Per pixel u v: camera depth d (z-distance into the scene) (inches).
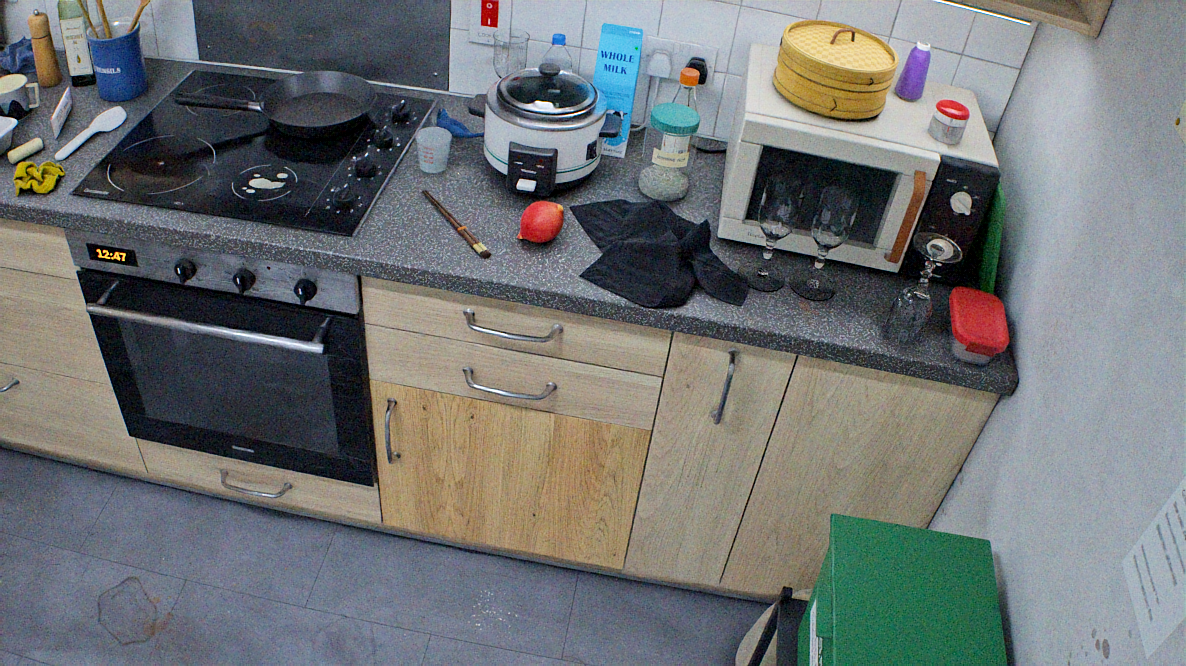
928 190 63.06
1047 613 52.26
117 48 69.18
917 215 64.54
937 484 72.85
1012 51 70.13
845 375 66.21
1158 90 48.11
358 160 68.39
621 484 77.13
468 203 67.79
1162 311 45.18
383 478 80.35
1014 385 62.97
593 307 62.69
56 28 76.68
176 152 67.70
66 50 70.90
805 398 68.18
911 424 68.72
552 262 64.25
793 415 69.50
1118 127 52.79
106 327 70.23
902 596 55.11
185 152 67.83
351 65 77.69
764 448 72.27
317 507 84.56
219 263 64.36
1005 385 63.07
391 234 64.12
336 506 84.06
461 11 73.44
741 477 74.86
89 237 63.85
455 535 84.79
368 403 75.14
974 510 67.04
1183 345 42.69
